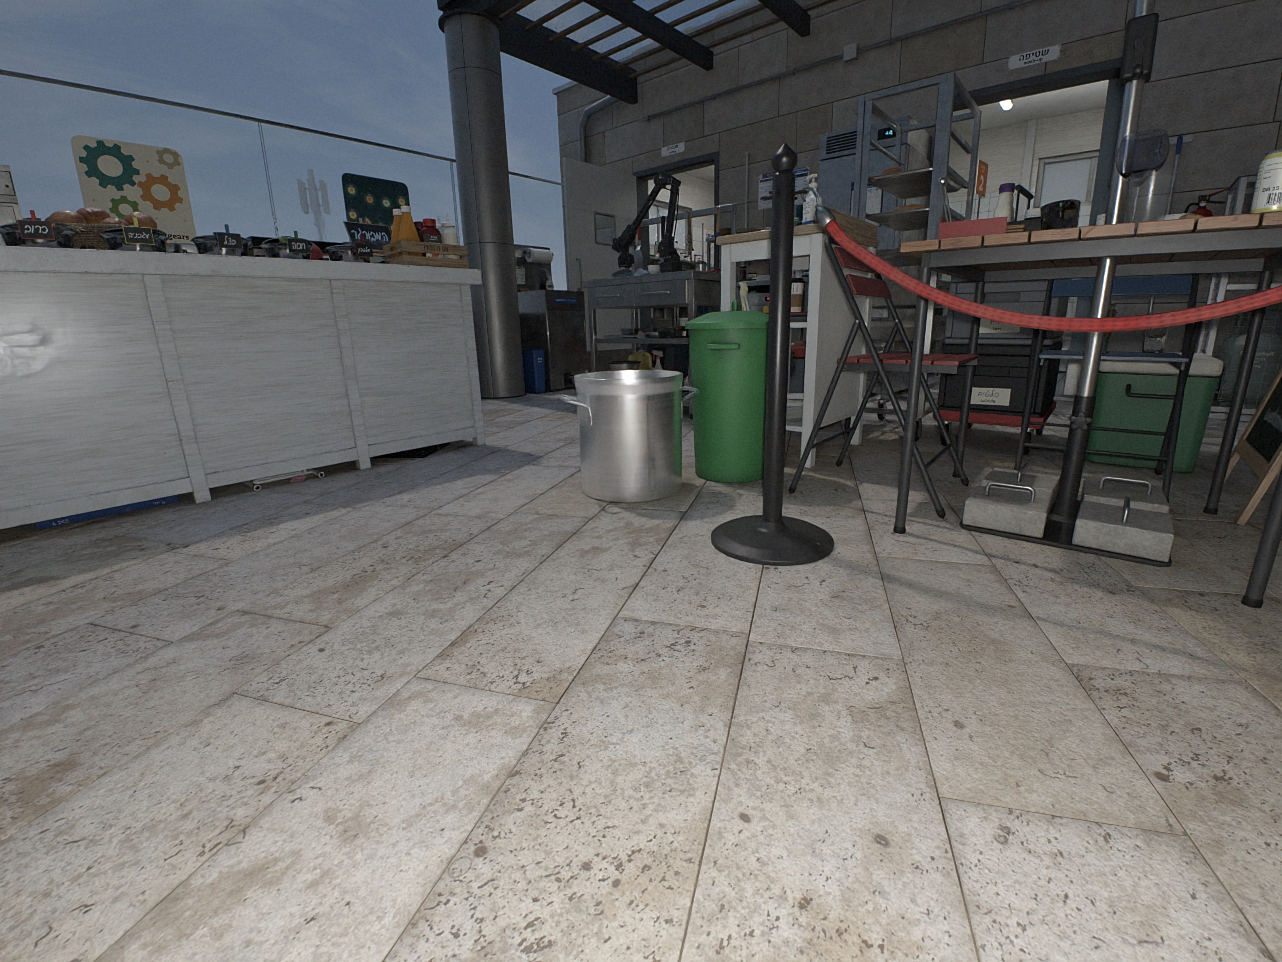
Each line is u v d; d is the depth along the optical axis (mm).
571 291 4905
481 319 4421
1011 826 611
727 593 1179
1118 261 1509
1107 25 3259
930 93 3951
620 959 491
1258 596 1042
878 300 2583
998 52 3640
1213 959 464
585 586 1226
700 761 723
